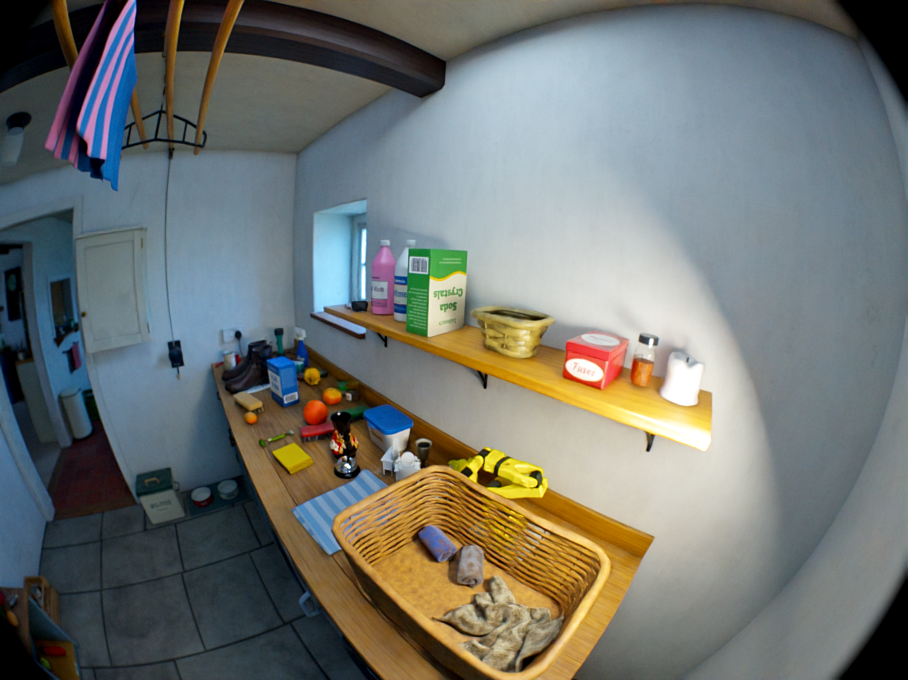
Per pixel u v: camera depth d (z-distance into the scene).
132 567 0.885
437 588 0.553
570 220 0.659
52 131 0.110
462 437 1.029
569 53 0.536
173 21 0.200
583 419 0.711
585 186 0.614
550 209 0.689
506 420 0.886
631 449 0.625
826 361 0.284
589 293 0.659
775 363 0.375
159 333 1.427
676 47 0.354
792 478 0.332
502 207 0.783
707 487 0.488
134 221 1.163
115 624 0.488
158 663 0.459
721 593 0.417
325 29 0.525
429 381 1.107
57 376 1.504
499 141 0.746
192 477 1.678
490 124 0.752
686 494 0.525
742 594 0.368
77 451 1.484
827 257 0.259
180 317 1.513
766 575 0.331
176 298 1.473
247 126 1.190
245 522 1.549
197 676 0.515
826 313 0.278
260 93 0.894
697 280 0.481
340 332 1.560
